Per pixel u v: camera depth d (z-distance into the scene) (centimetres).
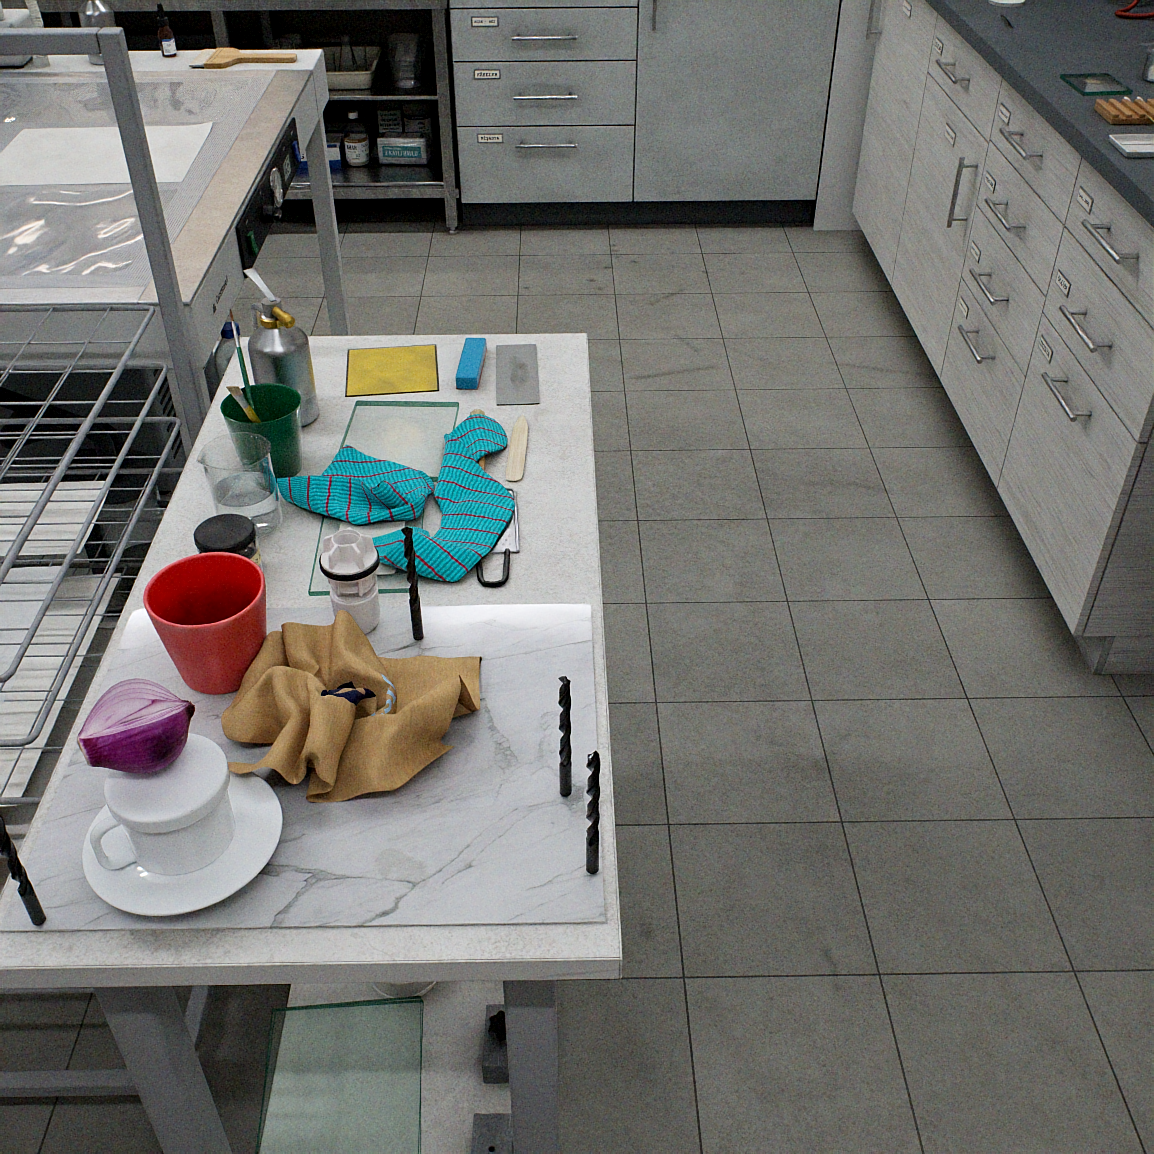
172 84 253.5
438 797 101.3
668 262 393.4
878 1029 178.6
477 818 99.5
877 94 367.4
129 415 246.1
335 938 90.7
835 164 399.6
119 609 189.8
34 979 89.6
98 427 209.6
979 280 269.5
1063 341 235.2
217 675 108.7
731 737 225.5
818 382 330.8
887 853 204.1
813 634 248.4
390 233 413.1
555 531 131.3
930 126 316.1
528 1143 115.7
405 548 110.1
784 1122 167.5
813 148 397.1
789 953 188.8
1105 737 225.1
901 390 327.2
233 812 96.9
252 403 138.1
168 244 155.7
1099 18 284.7
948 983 184.5
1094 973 185.8
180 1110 111.0
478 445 141.6
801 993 183.3
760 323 358.8
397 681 112.0
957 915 194.2
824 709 231.2
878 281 381.4
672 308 366.9
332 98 386.5
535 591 123.2
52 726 144.7
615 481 293.0
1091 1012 180.6
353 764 100.8
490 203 413.0
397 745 100.2
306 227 417.6
